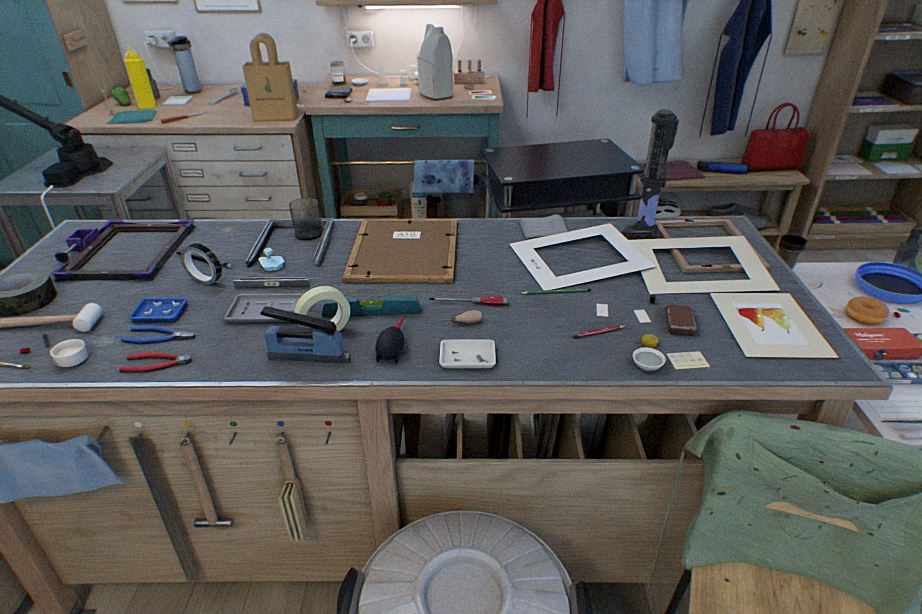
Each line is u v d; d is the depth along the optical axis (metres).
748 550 1.388
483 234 1.765
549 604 1.230
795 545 1.347
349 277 1.550
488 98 2.896
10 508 1.536
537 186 2.522
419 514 1.559
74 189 2.360
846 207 3.578
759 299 1.459
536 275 1.566
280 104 2.752
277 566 1.684
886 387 1.217
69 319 1.405
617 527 1.576
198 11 3.135
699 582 1.361
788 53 3.191
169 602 1.829
